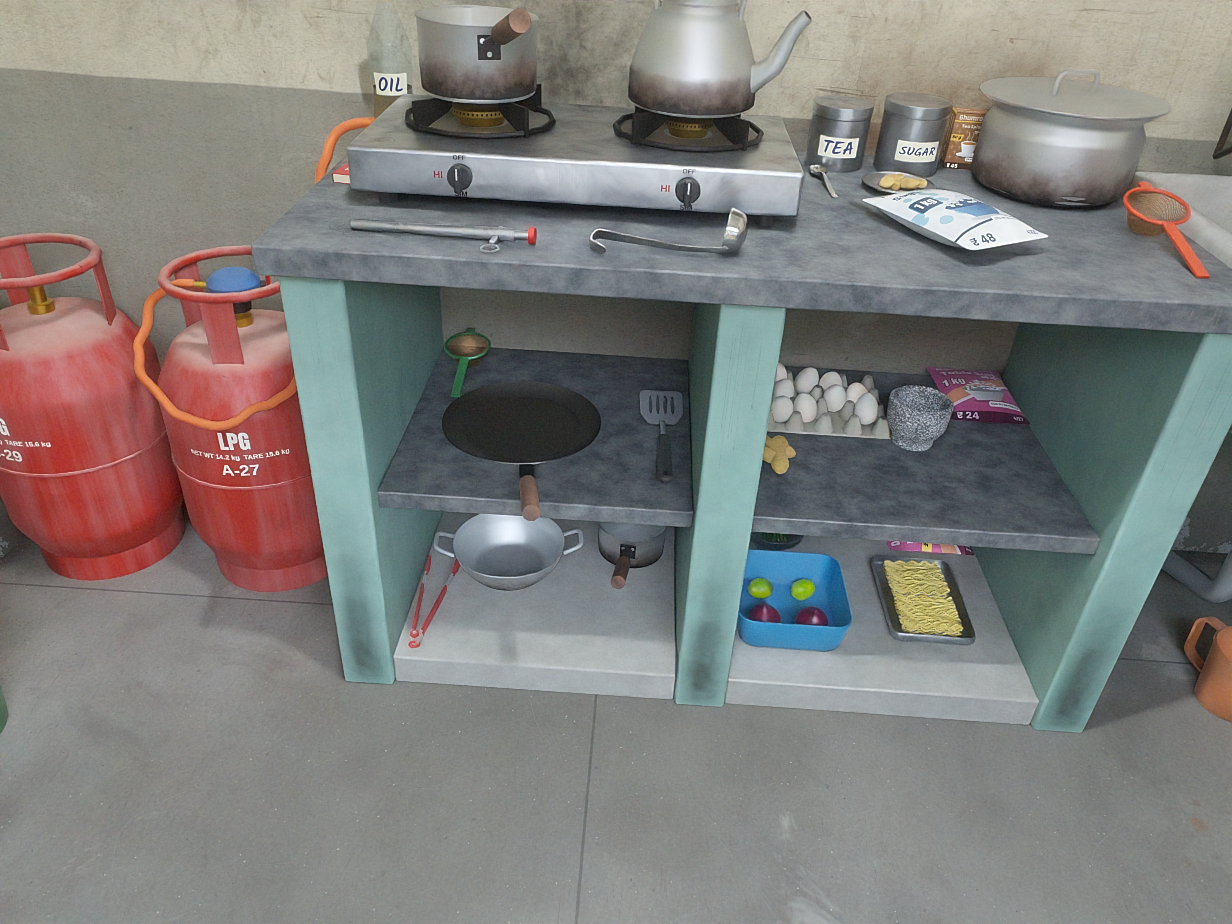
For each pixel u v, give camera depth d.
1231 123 1.530
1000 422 1.629
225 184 1.682
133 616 1.715
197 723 1.519
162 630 1.689
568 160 1.208
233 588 1.789
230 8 1.520
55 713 1.524
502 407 1.628
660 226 1.250
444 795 1.425
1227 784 1.512
